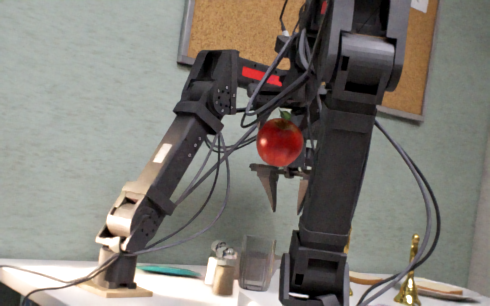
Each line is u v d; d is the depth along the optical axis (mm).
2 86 1327
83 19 1411
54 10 1375
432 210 2110
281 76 1169
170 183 1204
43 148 1382
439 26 2064
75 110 1415
